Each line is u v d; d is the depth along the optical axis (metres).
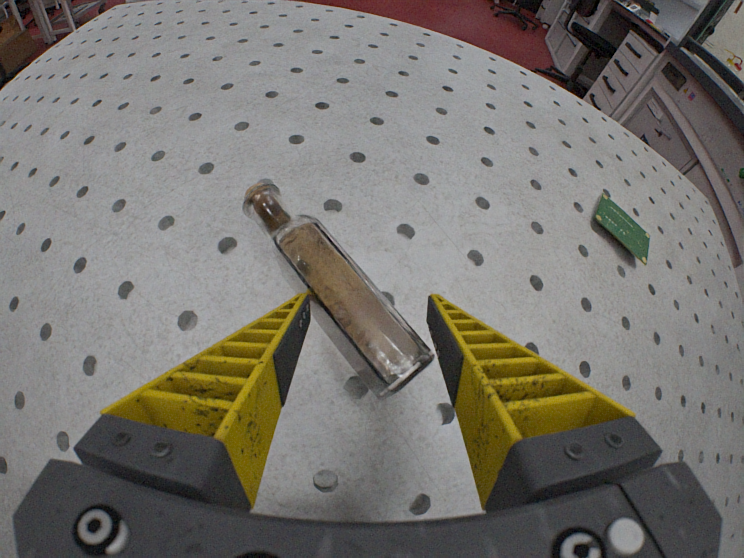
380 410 0.155
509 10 2.601
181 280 0.165
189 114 0.221
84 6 1.541
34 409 0.112
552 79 2.016
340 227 0.196
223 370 0.083
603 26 1.528
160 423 0.066
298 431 0.144
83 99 0.219
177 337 0.152
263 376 0.080
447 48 0.345
